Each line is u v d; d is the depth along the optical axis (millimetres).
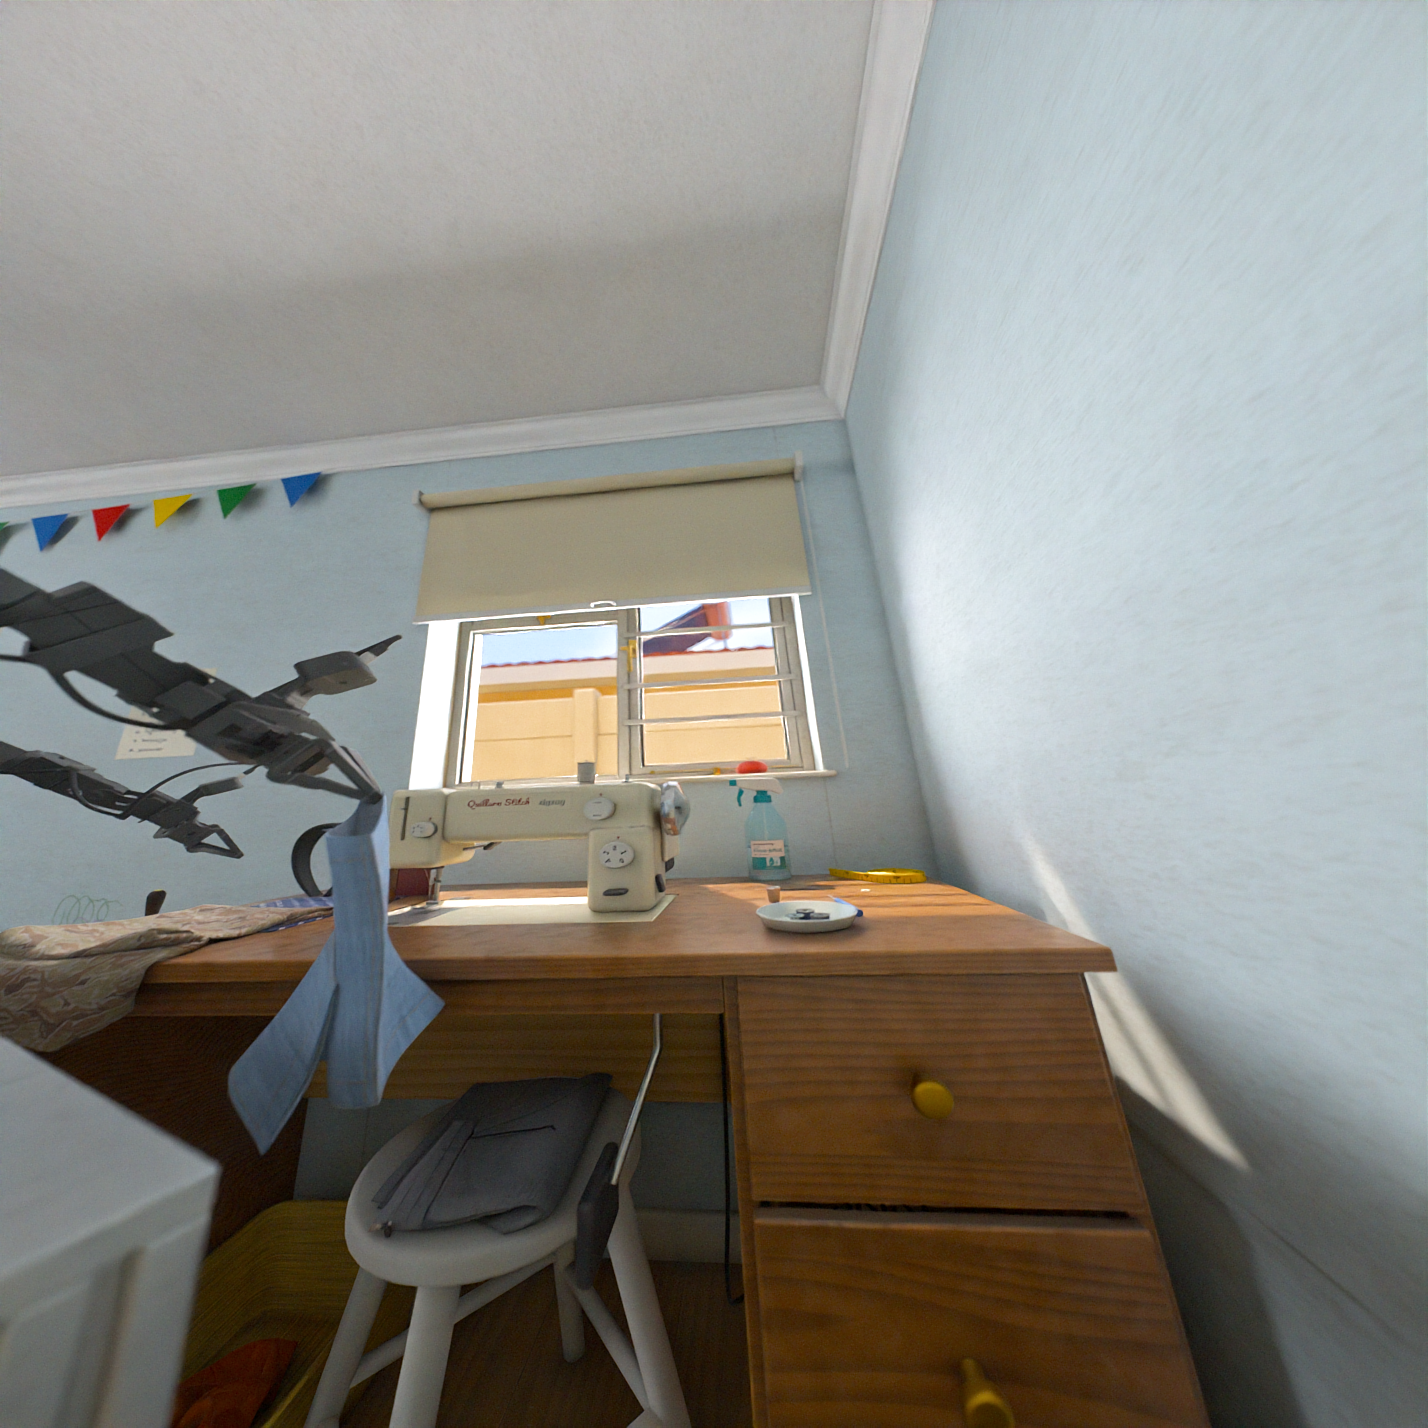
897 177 789
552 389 1220
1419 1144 254
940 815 879
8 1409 124
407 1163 506
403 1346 528
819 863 947
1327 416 262
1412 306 226
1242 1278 364
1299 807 294
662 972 414
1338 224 249
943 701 815
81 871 1095
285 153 775
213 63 681
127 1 628
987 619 643
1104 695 446
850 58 700
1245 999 340
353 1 634
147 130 743
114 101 713
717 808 999
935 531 779
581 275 966
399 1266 406
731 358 1156
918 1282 349
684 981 441
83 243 882
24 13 634
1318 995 294
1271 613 299
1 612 312
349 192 826
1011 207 509
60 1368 131
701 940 459
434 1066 828
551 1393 602
